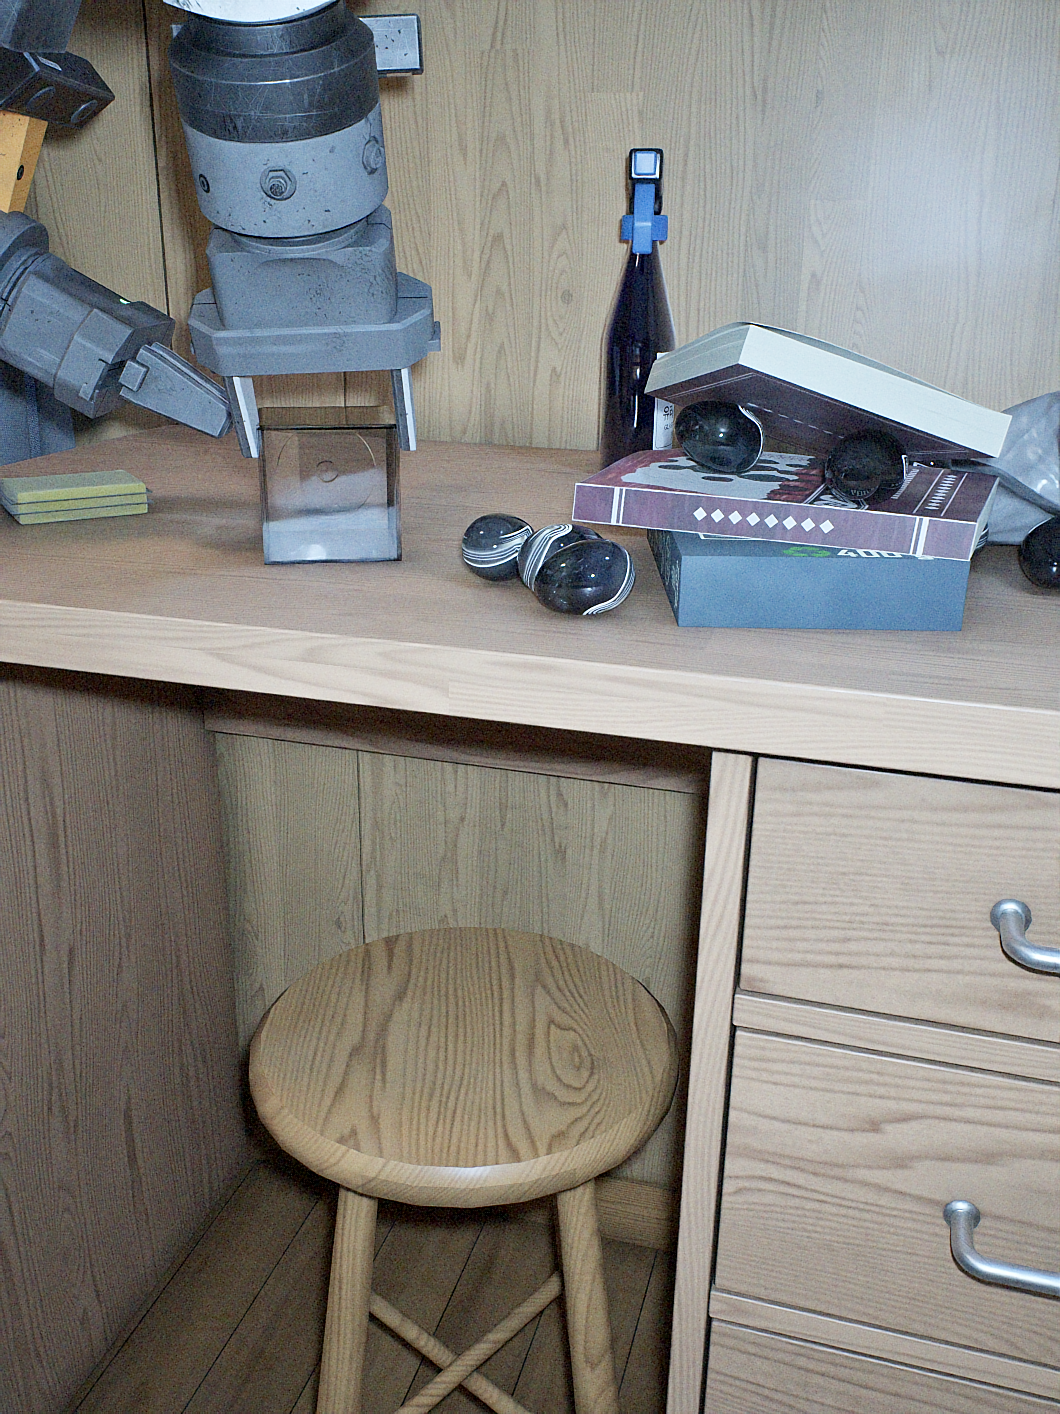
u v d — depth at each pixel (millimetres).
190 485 927
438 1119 808
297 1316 1288
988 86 943
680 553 604
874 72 961
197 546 750
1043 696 524
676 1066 873
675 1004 1280
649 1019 913
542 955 992
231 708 1271
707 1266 694
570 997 938
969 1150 626
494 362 1117
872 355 1027
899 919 596
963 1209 634
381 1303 1067
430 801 1283
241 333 618
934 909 589
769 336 561
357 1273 853
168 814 1241
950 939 592
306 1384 1212
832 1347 692
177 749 1244
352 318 617
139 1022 1233
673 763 1155
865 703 530
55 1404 1167
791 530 624
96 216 1178
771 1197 668
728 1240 685
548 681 568
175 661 621
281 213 558
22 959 1047
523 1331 1274
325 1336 872
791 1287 683
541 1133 796
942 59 946
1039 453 753
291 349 624
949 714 521
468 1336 1267
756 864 608
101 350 677
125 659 629
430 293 641
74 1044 1132
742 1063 646
